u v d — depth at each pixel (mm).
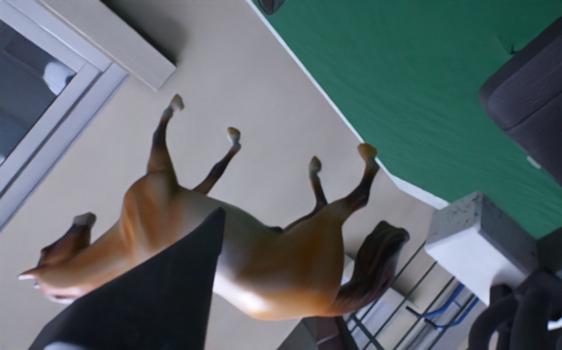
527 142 100
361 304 164
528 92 98
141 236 159
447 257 120
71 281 160
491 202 121
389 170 1147
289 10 628
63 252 171
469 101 472
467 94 461
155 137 198
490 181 650
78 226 189
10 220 838
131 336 72
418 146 760
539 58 95
